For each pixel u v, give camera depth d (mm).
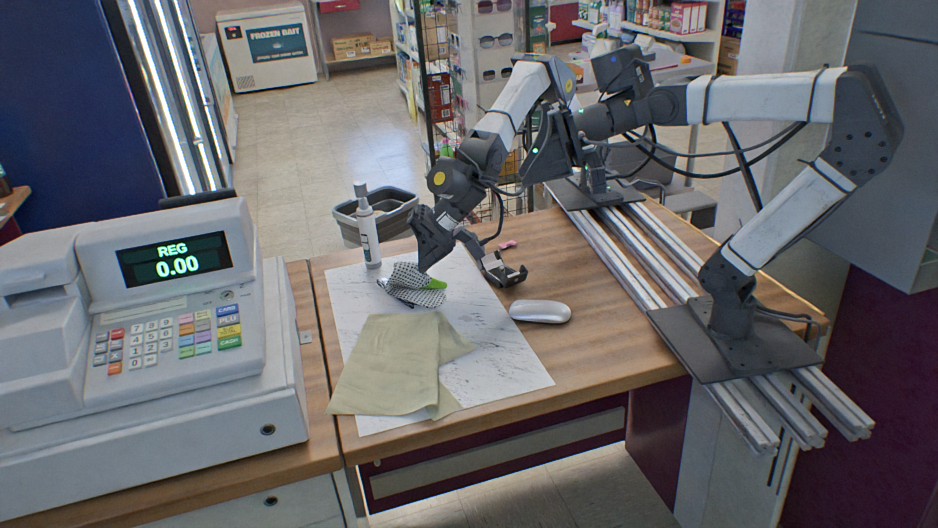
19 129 1901
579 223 1434
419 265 1200
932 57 934
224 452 855
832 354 1431
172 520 882
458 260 1351
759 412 1318
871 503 1412
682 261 1233
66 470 797
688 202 3028
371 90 6685
